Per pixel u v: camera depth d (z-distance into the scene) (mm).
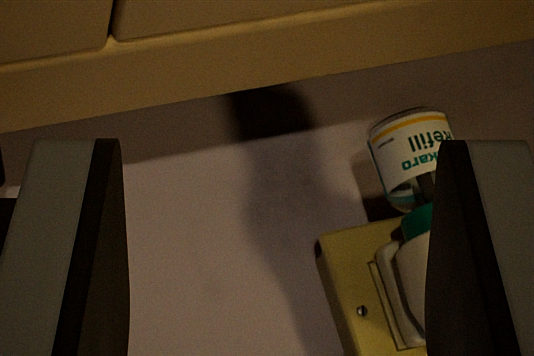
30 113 498
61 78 478
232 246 641
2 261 92
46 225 95
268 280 638
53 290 89
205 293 629
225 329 624
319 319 635
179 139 659
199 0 455
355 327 602
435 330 112
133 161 649
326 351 629
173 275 629
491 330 86
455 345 101
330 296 632
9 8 421
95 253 93
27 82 473
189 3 455
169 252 634
